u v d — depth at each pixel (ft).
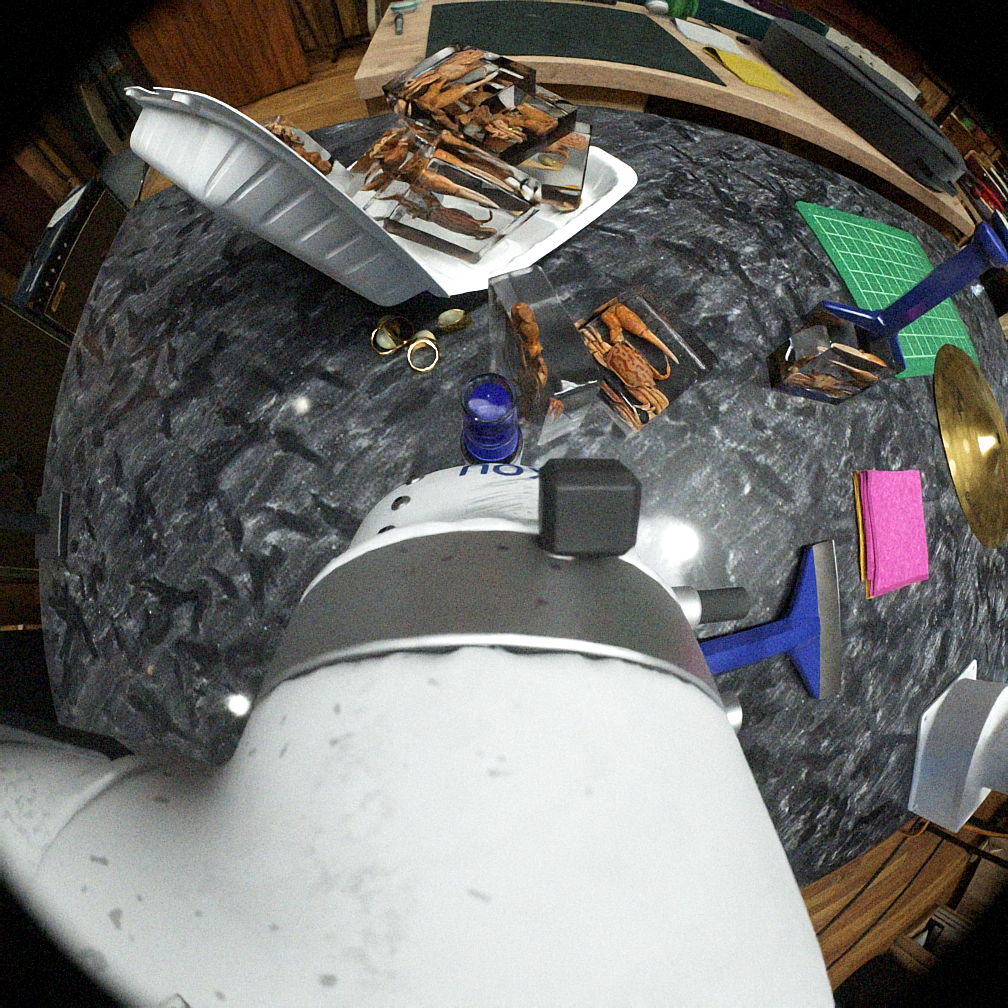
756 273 0.925
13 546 1.864
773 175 1.008
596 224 0.926
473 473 0.331
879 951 2.444
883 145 1.139
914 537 0.810
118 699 0.739
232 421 0.840
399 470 0.832
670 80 1.171
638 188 0.954
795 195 0.997
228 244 0.912
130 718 0.734
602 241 0.918
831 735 0.770
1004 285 3.934
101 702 0.732
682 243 0.928
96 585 0.777
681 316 0.894
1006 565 0.841
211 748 0.740
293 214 0.354
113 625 0.766
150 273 0.904
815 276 0.939
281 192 0.314
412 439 0.840
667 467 0.844
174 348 0.865
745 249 0.937
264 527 0.811
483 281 0.775
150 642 0.767
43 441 2.278
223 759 0.738
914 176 1.197
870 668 0.793
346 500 0.822
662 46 1.206
